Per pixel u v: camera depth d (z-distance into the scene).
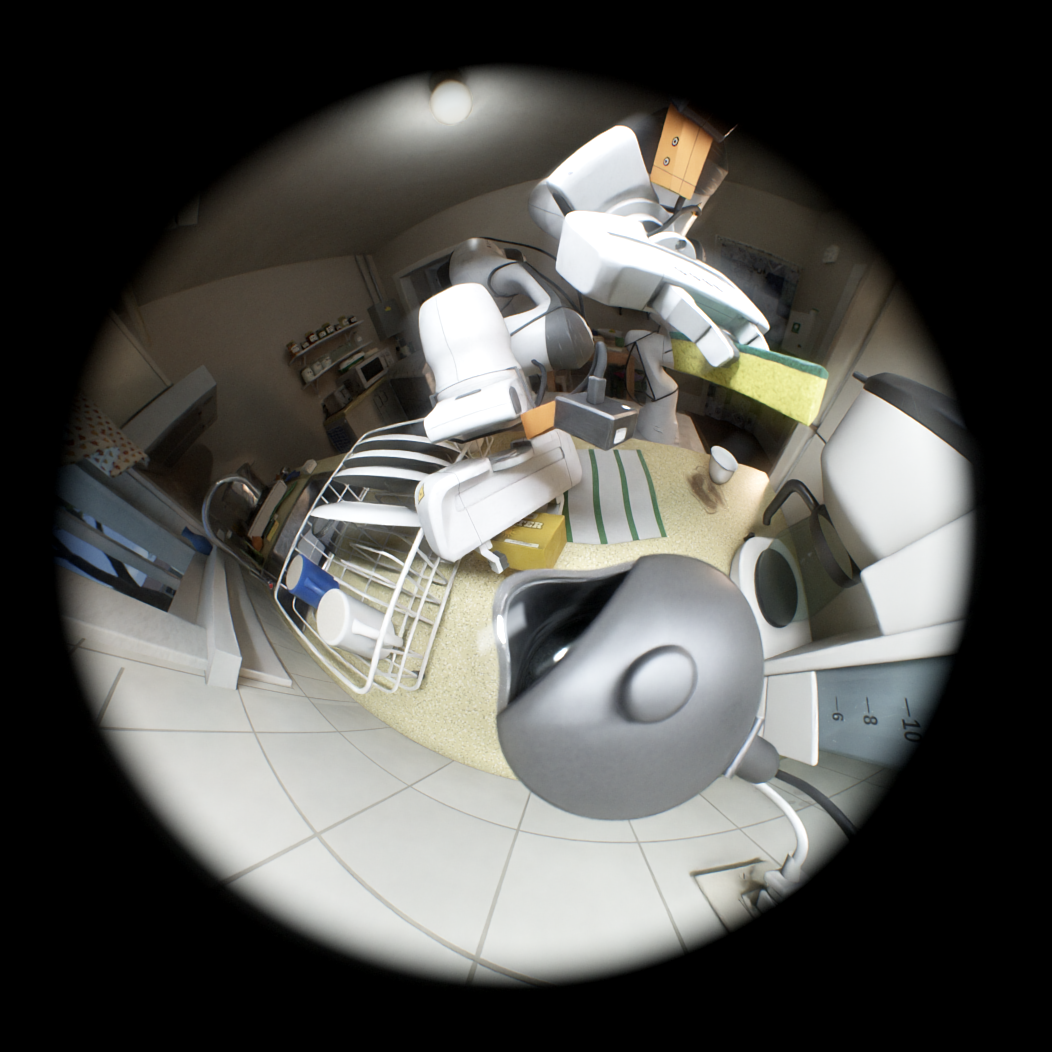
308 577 0.267
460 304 0.134
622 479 0.382
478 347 0.161
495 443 0.500
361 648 0.218
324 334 0.916
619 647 0.065
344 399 1.314
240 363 0.410
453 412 0.146
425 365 1.119
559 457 0.274
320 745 0.082
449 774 0.139
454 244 0.869
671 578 0.073
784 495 0.138
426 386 1.278
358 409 1.427
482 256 0.175
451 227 0.678
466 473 0.195
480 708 0.229
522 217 0.587
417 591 0.340
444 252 0.941
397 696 0.244
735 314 0.052
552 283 0.207
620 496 0.363
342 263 0.626
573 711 0.055
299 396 1.061
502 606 0.093
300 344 0.775
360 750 0.113
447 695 0.244
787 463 0.232
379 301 1.330
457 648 0.282
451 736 0.205
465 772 0.153
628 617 0.070
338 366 1.329
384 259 0.898
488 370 0.169
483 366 0.167
